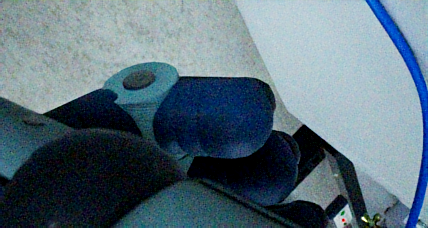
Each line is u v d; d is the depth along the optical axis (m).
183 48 0.760
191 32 0.752
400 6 0.350
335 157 0.863
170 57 0.753
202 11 0.743
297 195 1.270
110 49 0.677
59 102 0.670
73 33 0.627
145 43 0.709
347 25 0.440
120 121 0.081
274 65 0.700
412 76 0.385
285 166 0.088
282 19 0.549
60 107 0.083
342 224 1.070
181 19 0.727
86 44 0.649
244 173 0.088
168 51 0.744
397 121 0.509
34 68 0.618
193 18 0.740
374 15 0.390
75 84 0.671
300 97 0.718
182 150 0.084
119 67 0.703
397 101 0.474
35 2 0.571
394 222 0.809
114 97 0.082
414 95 0.436
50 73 0.637
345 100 0.586
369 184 0.953
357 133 0.639
